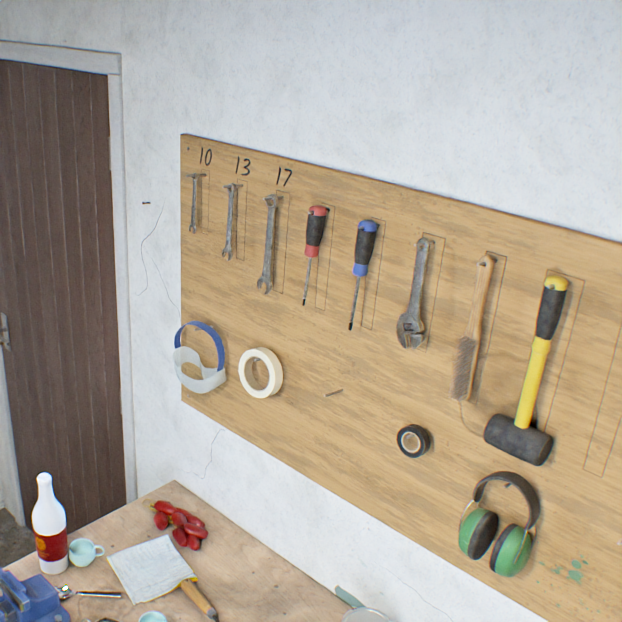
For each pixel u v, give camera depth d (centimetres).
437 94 122.3
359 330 148.1
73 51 195.8
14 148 238.9
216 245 173.7
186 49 164.7
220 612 174.5
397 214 133.4
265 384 174.7
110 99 189.7
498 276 121.6
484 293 120.3
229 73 157.0
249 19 148.4
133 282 207.7
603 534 119.5
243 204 162.9
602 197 106.7
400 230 133.9
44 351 264.3
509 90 112.8
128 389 224.1
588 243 108.6
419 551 154.9
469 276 125.8
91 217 215.2
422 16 120.0
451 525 144.1
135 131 187.4
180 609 175.4
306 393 165.0
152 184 188.4
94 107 198.5
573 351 115.2
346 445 160.1
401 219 133.0
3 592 169.6
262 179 156.3
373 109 132.7
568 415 118.8
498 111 115.2
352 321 141.8
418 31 121.4
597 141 104.9
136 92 182.5
